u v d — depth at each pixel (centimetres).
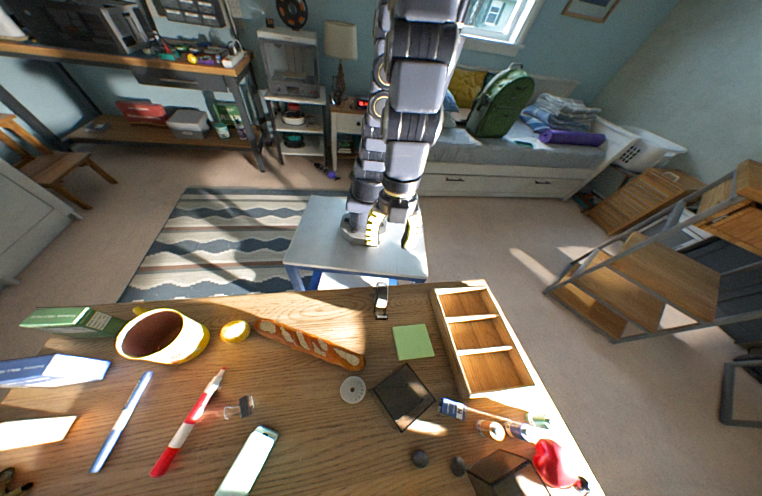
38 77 159.3
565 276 158.8
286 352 44.3
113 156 190.0
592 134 194.6
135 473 31.6
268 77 158.6
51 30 116.1
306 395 40.1
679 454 102.7
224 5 153.3
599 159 200.5
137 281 121.9
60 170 136.9
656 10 188.5
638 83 211.6
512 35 194.9
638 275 111.3
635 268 114.5
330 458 35.2
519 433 37.1
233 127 205.8
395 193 25.9
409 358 45.7
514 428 38.3
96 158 185.4
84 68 172.1
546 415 38.9
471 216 200.7
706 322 100.0
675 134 190.7
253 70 186.7
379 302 48.4
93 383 37.4
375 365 44.8
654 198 178.1
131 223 147.1
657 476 96.4
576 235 202.6
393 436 38.0
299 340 43.7
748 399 123.9
